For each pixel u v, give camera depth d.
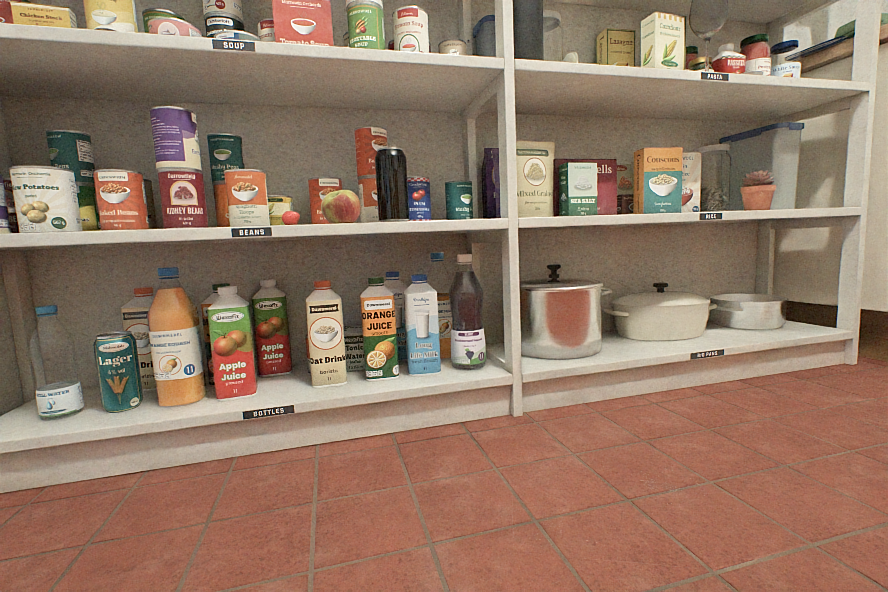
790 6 1.293
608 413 0.979
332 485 0.734
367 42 0.870
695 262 1.425
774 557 0.534
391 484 0.729
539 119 1.236
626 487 0.691
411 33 0.889
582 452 0.812
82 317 0.999
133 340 0.851
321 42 0.876
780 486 0.676
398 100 1.053
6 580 0.551
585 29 1.245
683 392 1.087
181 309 0.846
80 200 0.859
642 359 1.047
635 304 1.205
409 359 0.979
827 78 1.301
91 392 0.972
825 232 1.335
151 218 0.907
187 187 0.814
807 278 1.395
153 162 1.004
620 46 1.188
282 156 1.073
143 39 0.725
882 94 1.178
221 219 0.930
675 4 1.251
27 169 0.745
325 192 0.966
